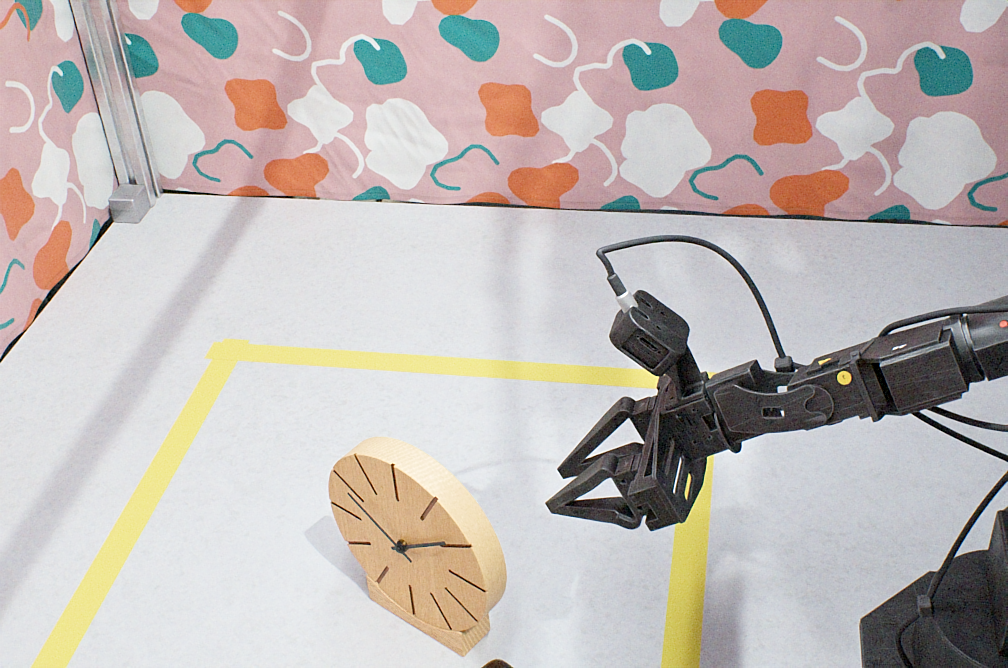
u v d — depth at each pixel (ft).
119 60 5.073
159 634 3.482
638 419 3.034
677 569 3.555
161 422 4.238
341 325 4.632
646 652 3.325
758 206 5.053
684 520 2.735
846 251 4.819
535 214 5.189
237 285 4.895
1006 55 4.503
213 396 4.334
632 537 3.668
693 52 4.736
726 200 5.060
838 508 3.710
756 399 2.733
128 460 4.089
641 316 2.747
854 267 4.728
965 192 4.835
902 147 4.802
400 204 5.326
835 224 4.981
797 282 4.671
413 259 4.968
